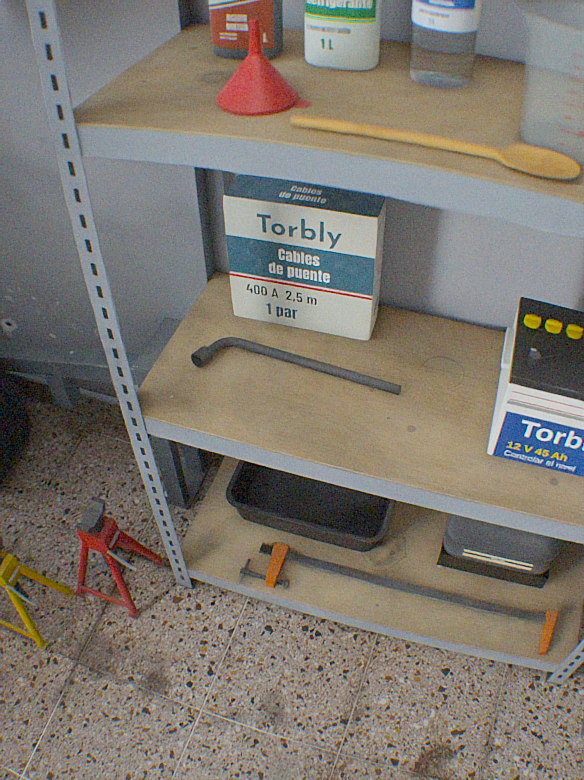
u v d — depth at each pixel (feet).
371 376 3.697
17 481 5.629
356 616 4.469
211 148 2.240
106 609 4.841
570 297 3.669
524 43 2.750
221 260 4.266
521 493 3.166
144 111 2.364
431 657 4.564
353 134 2.184
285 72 2.587
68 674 4.467
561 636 4.275
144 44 3.367
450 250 3.741
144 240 4.434
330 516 5.001
